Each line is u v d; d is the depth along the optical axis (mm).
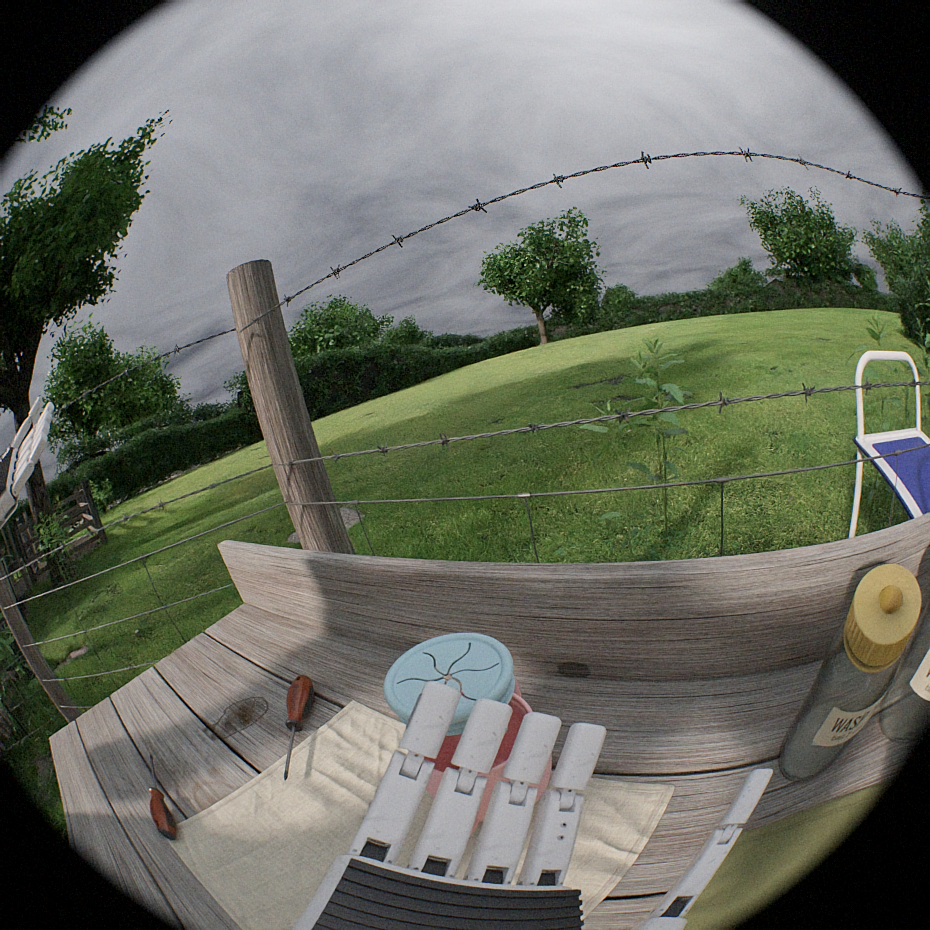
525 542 2292
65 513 6658
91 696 1217
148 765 237
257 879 113
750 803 66
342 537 889
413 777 113
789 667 212
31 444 219
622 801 178
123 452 11447
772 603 212
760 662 226
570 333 39822
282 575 496
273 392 779
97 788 125
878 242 15021
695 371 5857
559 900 52
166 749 263
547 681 326
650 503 2270
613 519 2201
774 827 64
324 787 241
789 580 202
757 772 79
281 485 836
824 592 185
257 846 158
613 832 152
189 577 2996
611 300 36358
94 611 2478
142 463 11927
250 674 415
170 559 3582
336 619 466
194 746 280
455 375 23187
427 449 5375
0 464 190
